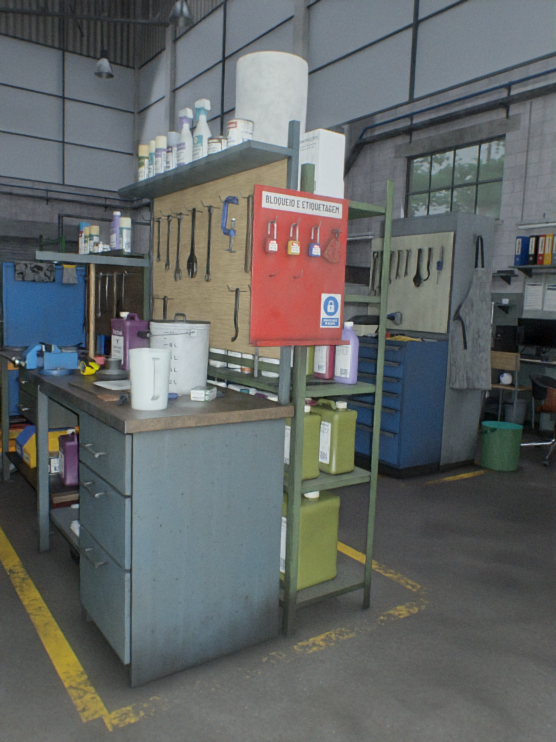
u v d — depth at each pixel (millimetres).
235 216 2352
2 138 14361
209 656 2053
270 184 2146
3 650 2067
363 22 8939
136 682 1902
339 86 9435
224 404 2089
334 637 2230
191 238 2566
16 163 14604
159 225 2843
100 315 3763
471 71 7409
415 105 8005
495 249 7080
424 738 1720
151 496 1856
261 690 1909
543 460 4829
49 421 3068
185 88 13810
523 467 4753
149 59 15251
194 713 1790
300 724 1760
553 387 5266
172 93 14251
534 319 6405
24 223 14548
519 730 1765
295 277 2026
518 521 3529
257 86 2369
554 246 6167
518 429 4591
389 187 2250
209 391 2130
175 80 14224
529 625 2362
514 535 3307
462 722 1792
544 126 6514
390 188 2254
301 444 2151
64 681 1914
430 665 2075
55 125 15013
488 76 7043
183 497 1922
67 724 1722
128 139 16112
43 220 14996
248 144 1929
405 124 8164
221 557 2033
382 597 2550
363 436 4574
